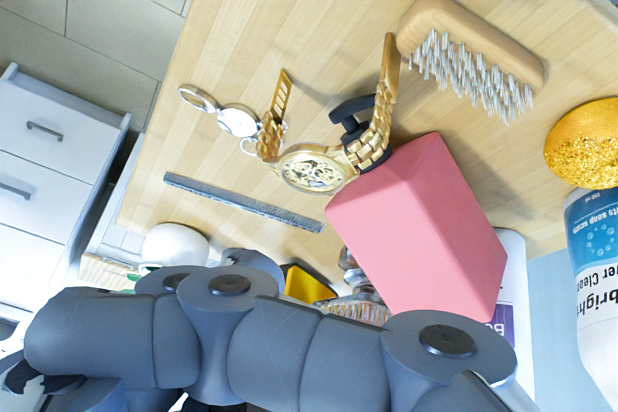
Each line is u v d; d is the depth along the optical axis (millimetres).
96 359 64
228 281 74
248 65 324
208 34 307
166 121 395
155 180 484
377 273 354
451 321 65
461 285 321
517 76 269
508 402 51
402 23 262
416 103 328
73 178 1506
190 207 523
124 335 65
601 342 307
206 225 556
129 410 70
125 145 1888
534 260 817
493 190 400
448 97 319
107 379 65
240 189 471
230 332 67
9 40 1480
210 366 68
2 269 1304
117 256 1573
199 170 453
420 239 315
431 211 307
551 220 424
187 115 383
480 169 379
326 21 283
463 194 348
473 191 406
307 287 594
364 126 326
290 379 62
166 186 491
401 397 56
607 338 303
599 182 312
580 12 250
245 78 336
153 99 1613
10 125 1464
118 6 1294
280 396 63
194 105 361
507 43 264
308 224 505
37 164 1467
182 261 543
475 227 348
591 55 271
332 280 639
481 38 254
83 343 64
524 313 407
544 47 273
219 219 537
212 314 66
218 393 70
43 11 1353
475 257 335
